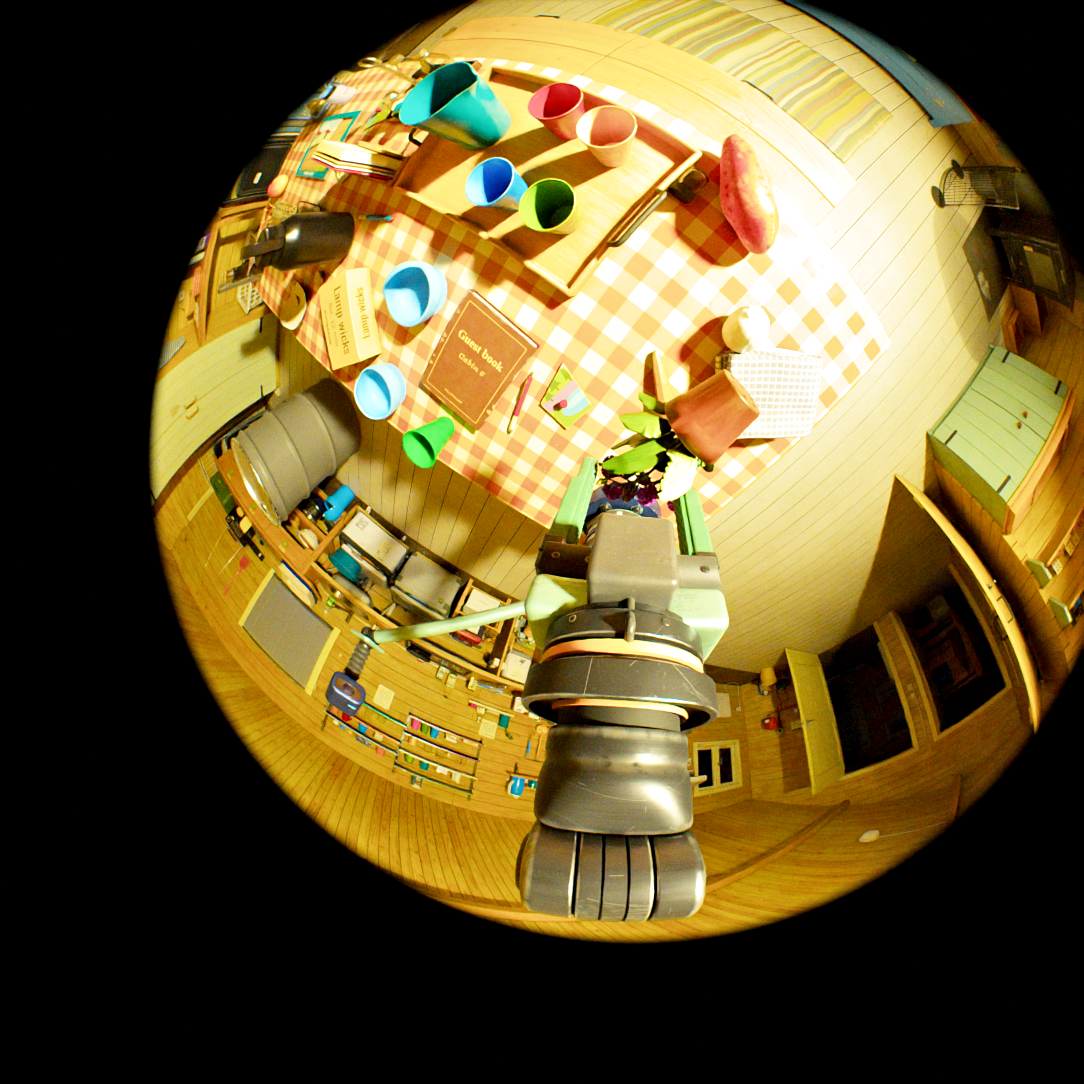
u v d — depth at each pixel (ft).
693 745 8.220
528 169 0.970
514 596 7.460
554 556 0.397
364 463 5.193
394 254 1.159
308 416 3.251
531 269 1.212
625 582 0.296
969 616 8.168
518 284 1.343
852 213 2.463
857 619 8.433
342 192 0.755
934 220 2.009
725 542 5.811
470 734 4.880
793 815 3.942
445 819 1.891
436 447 1.562
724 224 1.144
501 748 5.054
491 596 7.234
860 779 3.981
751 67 1.217
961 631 6.385
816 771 4.641
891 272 2.811
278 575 3.524
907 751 3.432
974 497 3.220
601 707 0.217
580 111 0.652
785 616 7.727
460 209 1.059
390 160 0.677
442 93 0.379
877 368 3.685
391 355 1.530
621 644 0.254
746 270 1.266
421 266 1.085
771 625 8.035
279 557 3.409
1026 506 1.790
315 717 1.932
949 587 8.249
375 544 5.516
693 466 0.625
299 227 0.499
